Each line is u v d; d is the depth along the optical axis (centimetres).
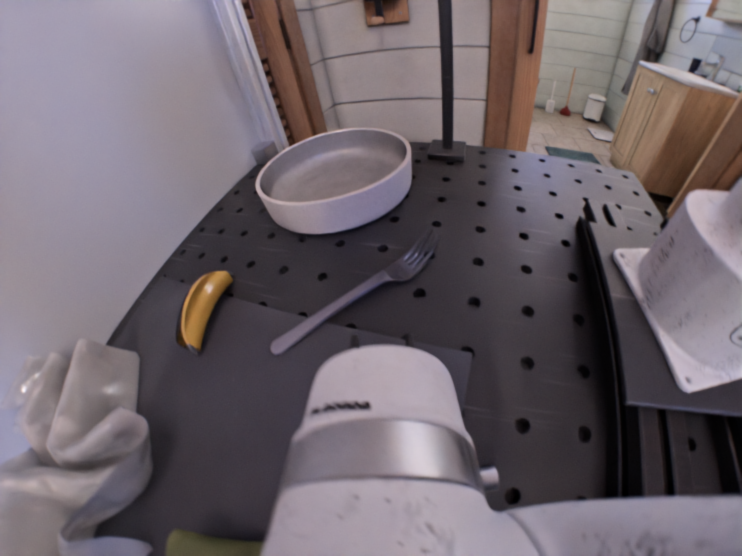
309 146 42.0
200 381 22.2
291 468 7.7
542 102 255.1
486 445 16.3
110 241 26.9
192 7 26.7
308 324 23.7
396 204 32.9
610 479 12.2
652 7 106.0
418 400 10.2
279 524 5.8
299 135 77.6
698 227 10.2
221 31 32.4
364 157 42.9
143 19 21.5
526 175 35.2
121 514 14.3
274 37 55.3
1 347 15.3
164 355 24.6
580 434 15.9
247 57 36.4
